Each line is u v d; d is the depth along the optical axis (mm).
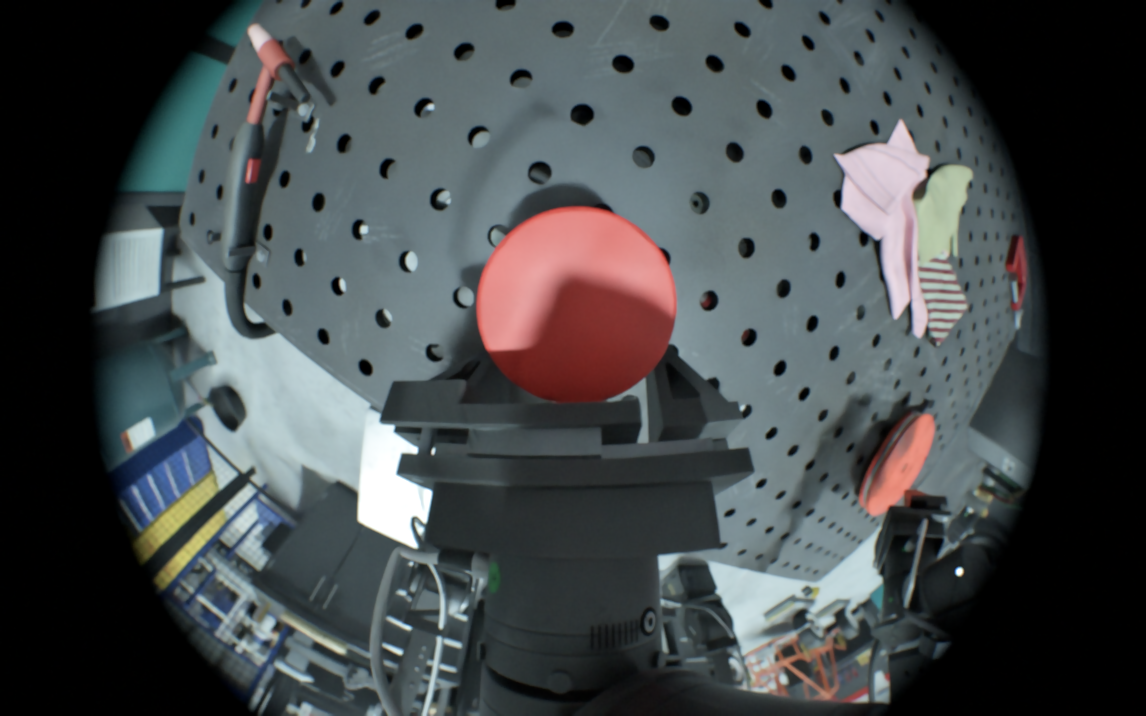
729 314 204
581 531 65
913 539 141
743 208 179
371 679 737
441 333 205
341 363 211
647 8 129
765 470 259
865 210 162
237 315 185
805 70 138
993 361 237
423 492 449
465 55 688
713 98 153
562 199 178
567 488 72
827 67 134
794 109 151
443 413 86
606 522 66
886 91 132
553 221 95
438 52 138
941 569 93
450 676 850
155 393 707
